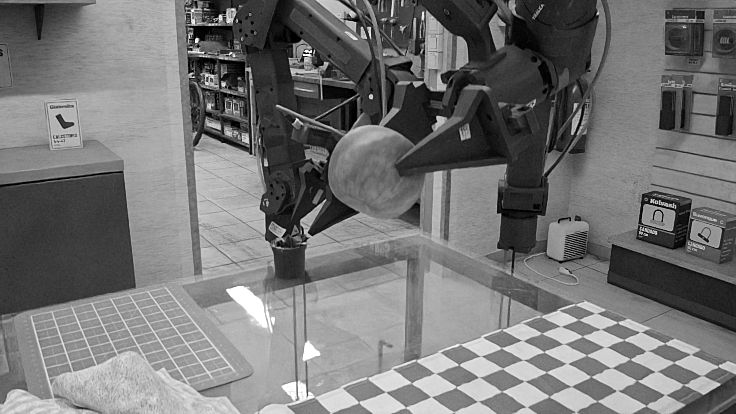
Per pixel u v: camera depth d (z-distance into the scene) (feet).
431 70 10.296
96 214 6.090
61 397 1.887
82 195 5.974
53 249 5.941
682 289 9.514
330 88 16.156
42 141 6.894
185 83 7.626
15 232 5.715
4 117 6.623
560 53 1.612
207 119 24.847
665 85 9.664
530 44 1.630
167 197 7.854
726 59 9.326
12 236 5.709
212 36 26.507
